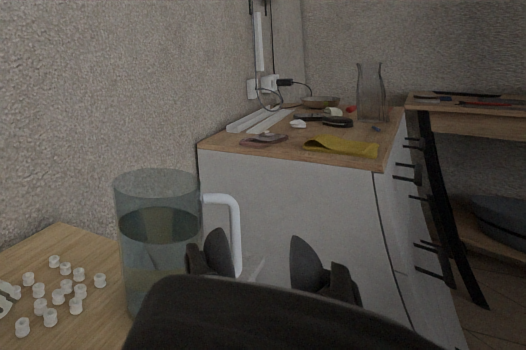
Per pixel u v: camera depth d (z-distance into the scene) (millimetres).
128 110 935
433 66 2015
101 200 841
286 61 2054
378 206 907
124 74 929
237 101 1492
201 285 76
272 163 1042
